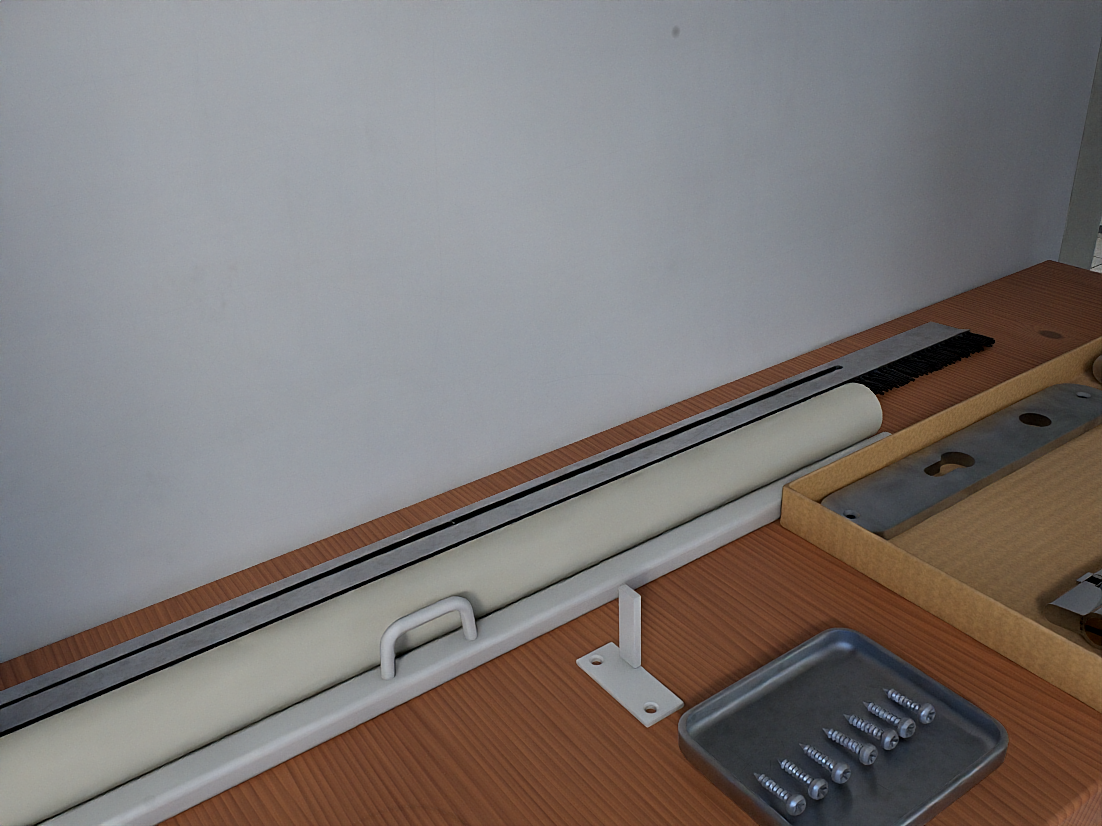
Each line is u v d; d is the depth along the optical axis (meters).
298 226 0.476
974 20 0.709
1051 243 0.875
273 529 0.527
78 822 0.359
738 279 0.664
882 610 0.461
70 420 0.447
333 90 0.463
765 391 0.655
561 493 0.554
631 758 0.390
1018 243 0.845
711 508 0.526
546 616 0.451
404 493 0.568
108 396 0.453
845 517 0.508
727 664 0.434
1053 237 0.873
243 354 0.483
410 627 0.413
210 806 0.378
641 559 0.484
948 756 0.380
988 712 0.403
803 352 0.730
